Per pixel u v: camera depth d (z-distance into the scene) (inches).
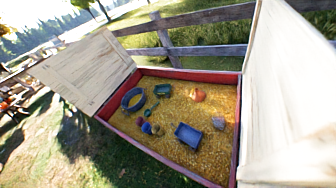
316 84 5.00
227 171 20.71
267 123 9.91
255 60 18.90
